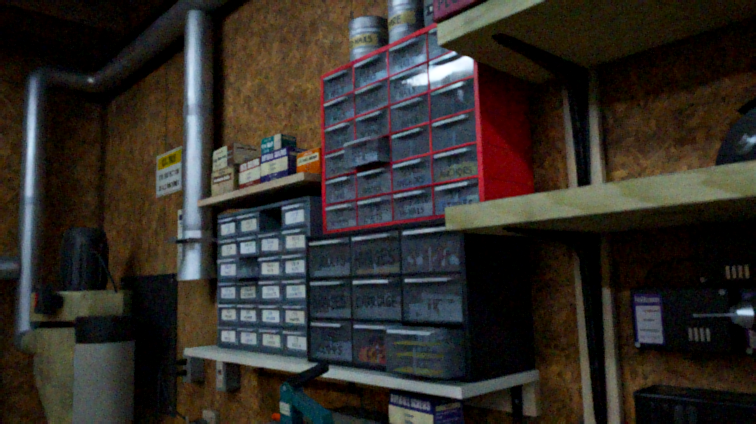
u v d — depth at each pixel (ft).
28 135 8.564
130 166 8.944
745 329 2.648
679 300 2.861
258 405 5.885
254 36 6.375
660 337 2.917
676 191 2.097
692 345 2.806
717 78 2.928
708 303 2.765
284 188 4.774
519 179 3.551
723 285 2.759
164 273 7.776
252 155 5.581
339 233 4.044
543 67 3.185
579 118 3.354
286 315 4.675
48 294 6.933
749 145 2.403
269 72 6.101
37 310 6.944
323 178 4.411
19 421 8.610
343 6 5.231
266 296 4.910
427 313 3.430
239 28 6.637
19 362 8.687
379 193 4.002
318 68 5.459
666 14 2.710
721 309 2.724
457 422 3.395
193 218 6.419
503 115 3.503
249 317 5.092
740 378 2.778
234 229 5.377
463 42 2.963
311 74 5.537
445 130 3.730
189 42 6.669
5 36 9.009
